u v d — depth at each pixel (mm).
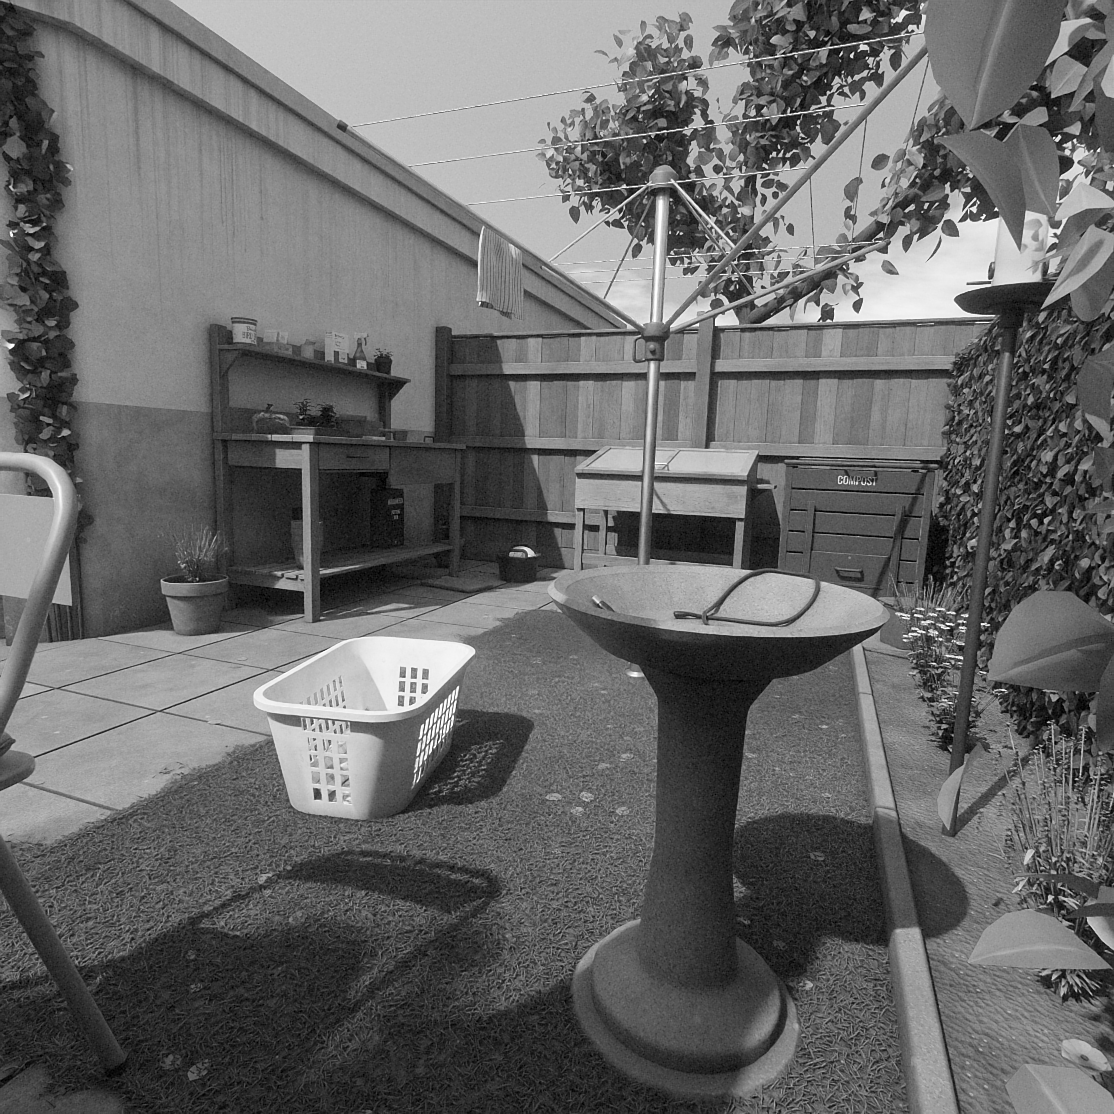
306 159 3662
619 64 7620
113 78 2739
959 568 3363
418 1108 858
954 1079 906
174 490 3152
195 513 3268
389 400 4515
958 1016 1010
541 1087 893
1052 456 2086
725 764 937
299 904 1233
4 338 2549
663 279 2397
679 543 4719
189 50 2972
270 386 3639
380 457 3615
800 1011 1032
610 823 1549
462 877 1324
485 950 1133
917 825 1547
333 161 3854
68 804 1551
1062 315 2150
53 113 2513
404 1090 885
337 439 3241
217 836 1437
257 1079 893
